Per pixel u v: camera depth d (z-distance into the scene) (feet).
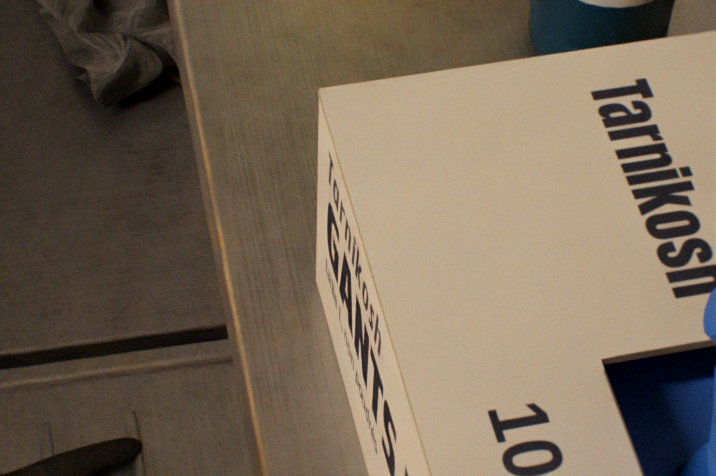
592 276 1.207
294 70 1.595
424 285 1.199
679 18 1.645
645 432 1.198
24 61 4.332
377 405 1.265
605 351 1.171
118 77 4.168
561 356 1.168
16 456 3.679
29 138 4.188
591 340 1.176
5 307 3.900
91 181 4.115
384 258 1.212
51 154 4.160
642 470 1.181
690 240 1.227
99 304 3.911
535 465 1.119
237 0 1.645
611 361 1.172
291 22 1.630
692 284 1.205
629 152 1.273
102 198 4.087
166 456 3.688
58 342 3.849
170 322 3.887
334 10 1.640
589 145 1.276
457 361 1.163
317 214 1.396
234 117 1.560
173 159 4.161
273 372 1.404
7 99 4.258
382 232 1.225
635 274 1.209
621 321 1.186
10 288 3.931
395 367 1.177
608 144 1.277
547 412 1.142
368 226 1.228
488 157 1.267
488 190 1.249
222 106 1.568
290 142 1.545
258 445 1.368
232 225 1.490
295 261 1.469
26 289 3.930
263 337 1.424
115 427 3.726
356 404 1.354
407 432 1.171
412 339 1.173
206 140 1.545
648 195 1.250
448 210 1.238
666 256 1.219
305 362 1.410
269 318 1.435
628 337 1.178
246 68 1.595
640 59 1.327
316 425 1.376
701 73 1.320
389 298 1.192
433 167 1.260
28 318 3.884
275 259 1.470
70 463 3.610
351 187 1.248
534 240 1.224
